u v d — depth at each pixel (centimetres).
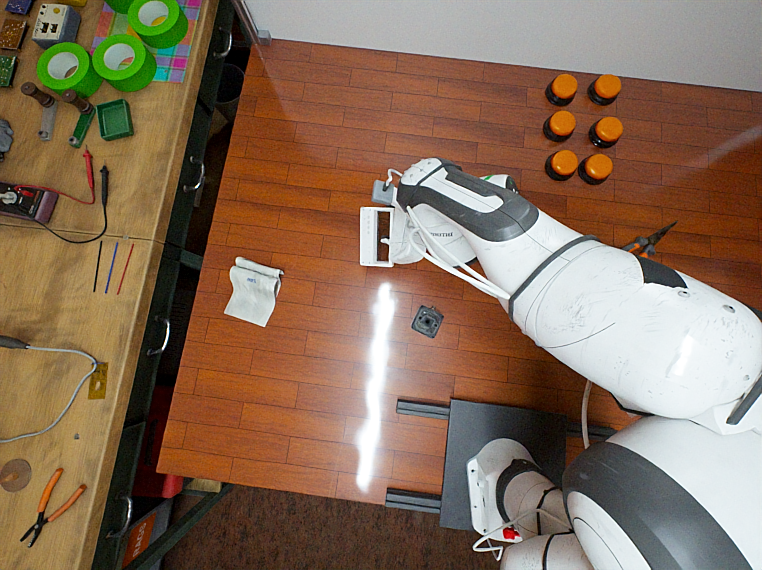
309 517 145.4
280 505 146.2
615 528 17.1
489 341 80.7
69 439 67.9
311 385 79.2
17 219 75.6
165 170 77.4
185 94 80.7
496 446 71.4
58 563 64.2
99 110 78.8
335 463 76.4
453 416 74.5
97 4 84.9
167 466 76.4
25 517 65.6
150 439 112.9
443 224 41.8
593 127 87.9
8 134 78.6
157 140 78.7
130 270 73.6
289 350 80.5
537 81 92.2
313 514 145.6
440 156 88.7
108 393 69.3
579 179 87.5
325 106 91.1
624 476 17.9
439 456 76.5
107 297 72.6
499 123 90.2
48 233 75.0
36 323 71.7
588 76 92.4
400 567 142.1
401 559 142.6
